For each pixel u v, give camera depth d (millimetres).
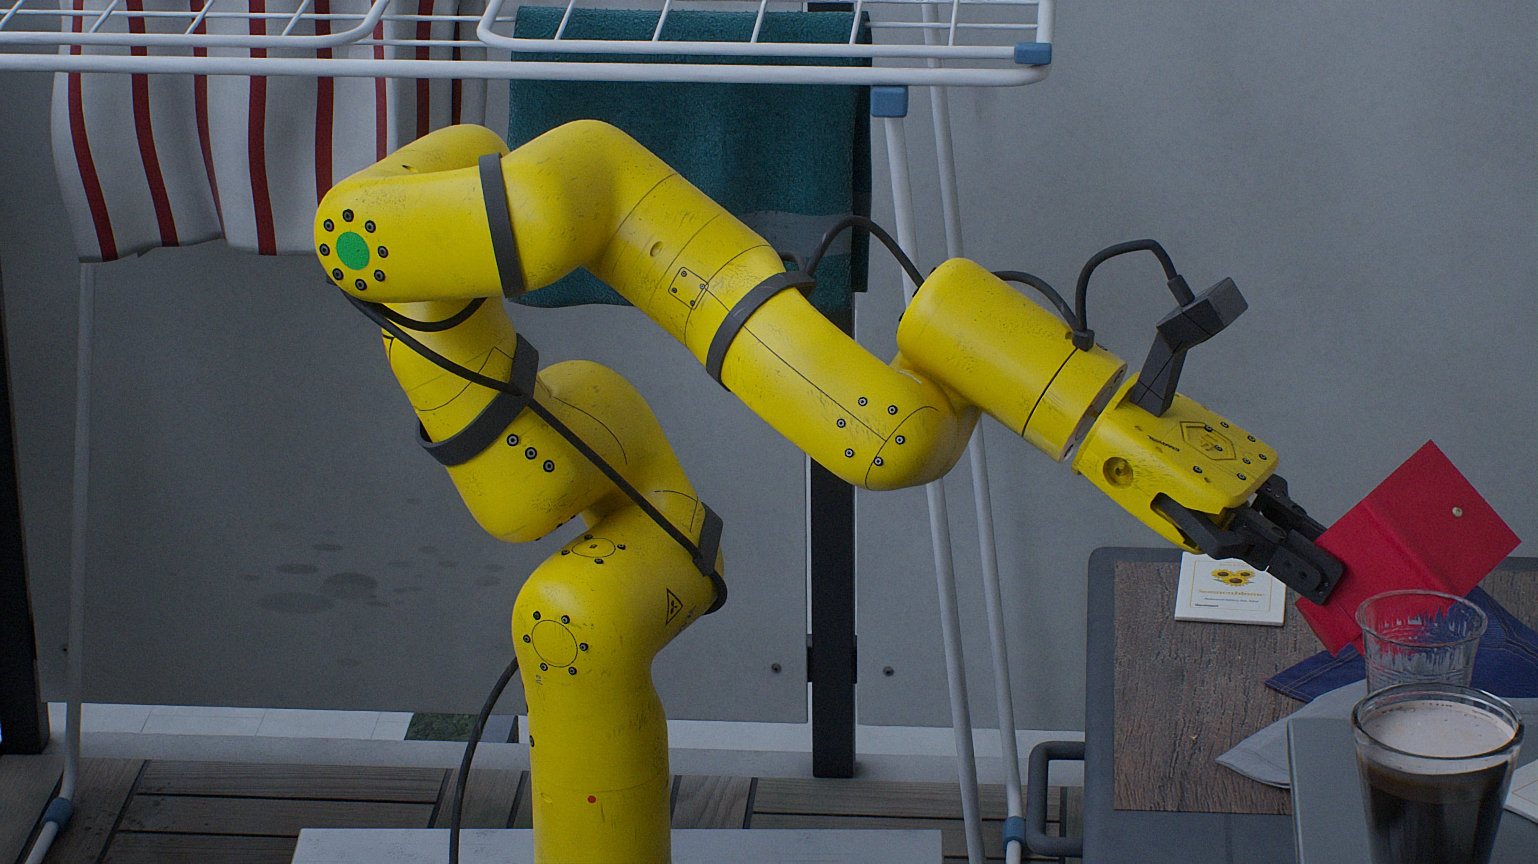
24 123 3661
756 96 3106
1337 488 3698
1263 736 2750
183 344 3735
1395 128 3557
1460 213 3583
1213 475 2414
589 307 3687
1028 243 3628
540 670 2648
